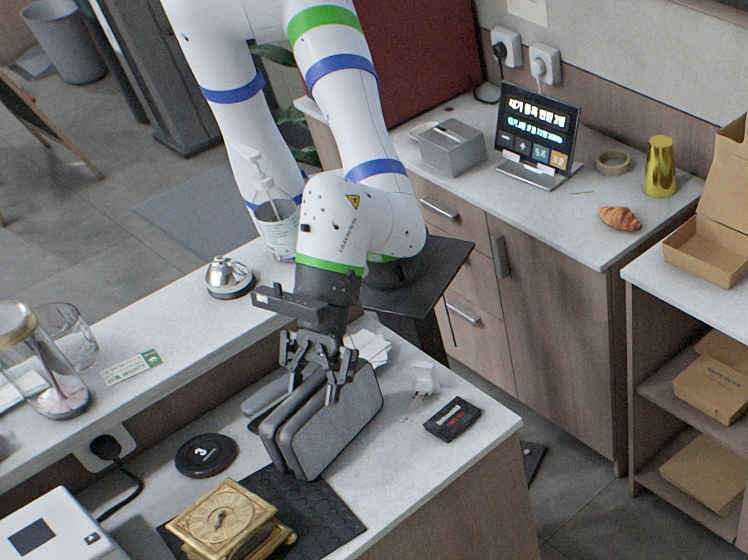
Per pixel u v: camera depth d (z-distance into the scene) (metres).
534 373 2.433
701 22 1.792
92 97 4.003
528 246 2.026
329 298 1.252
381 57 2.065
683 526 2.443
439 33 2.160
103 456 1.298
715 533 2.428
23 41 4.205
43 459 1.214
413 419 1.466
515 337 2.369
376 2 1.978
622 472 2.550
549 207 1.994
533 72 2.151
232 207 3.431
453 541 1.545
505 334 2.397
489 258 2.185
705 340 2.197
